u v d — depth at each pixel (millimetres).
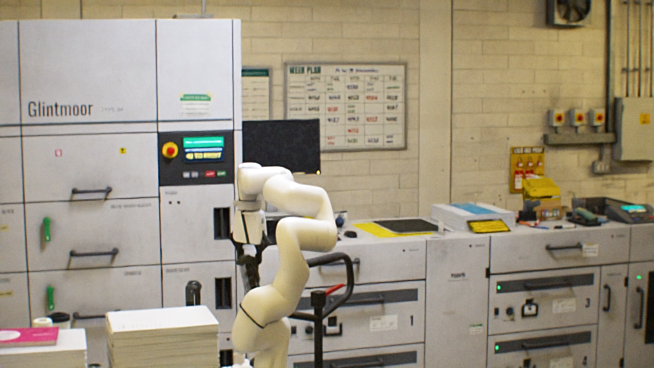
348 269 3336
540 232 4938
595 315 5117
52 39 4077
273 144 4862
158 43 4219
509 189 7140
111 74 4174
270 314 2421
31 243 4160
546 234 4949
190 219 4364
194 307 2738
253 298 2422
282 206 2502
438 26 6798
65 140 4149
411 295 4763
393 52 6725
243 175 2725
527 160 7141
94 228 4237
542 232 4941
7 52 4026
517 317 4967
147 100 4237
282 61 6494
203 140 4331
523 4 6985
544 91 7127
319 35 6548
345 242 4678
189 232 4370
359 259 4655
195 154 4329
